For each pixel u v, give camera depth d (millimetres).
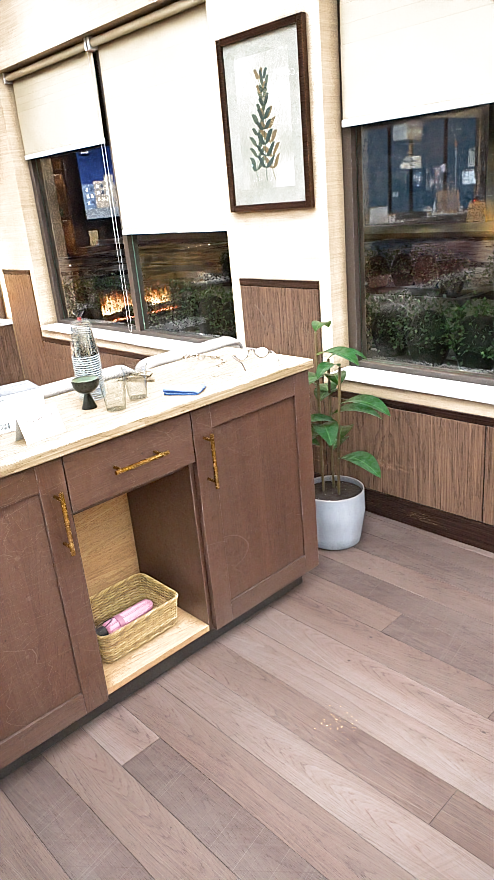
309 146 2577
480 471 2474
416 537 2701
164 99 3229
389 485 2813
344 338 2859
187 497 1968
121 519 2238
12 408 1685
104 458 1681
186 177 3277
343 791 1602
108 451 1685
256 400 2021
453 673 1947
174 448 1833
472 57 2138
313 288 2795
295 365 2091
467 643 2066
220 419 1933
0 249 4800
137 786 1669
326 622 2227
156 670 2034
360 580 2445
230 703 1912
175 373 2119
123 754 1769
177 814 1582
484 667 1960
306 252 2767
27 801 1654
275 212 2823
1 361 5024
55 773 1729
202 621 2125
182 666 2081
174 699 1947
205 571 2043
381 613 2247
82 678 1768
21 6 3707
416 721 1788
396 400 2660
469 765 1641
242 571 2141
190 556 2057
